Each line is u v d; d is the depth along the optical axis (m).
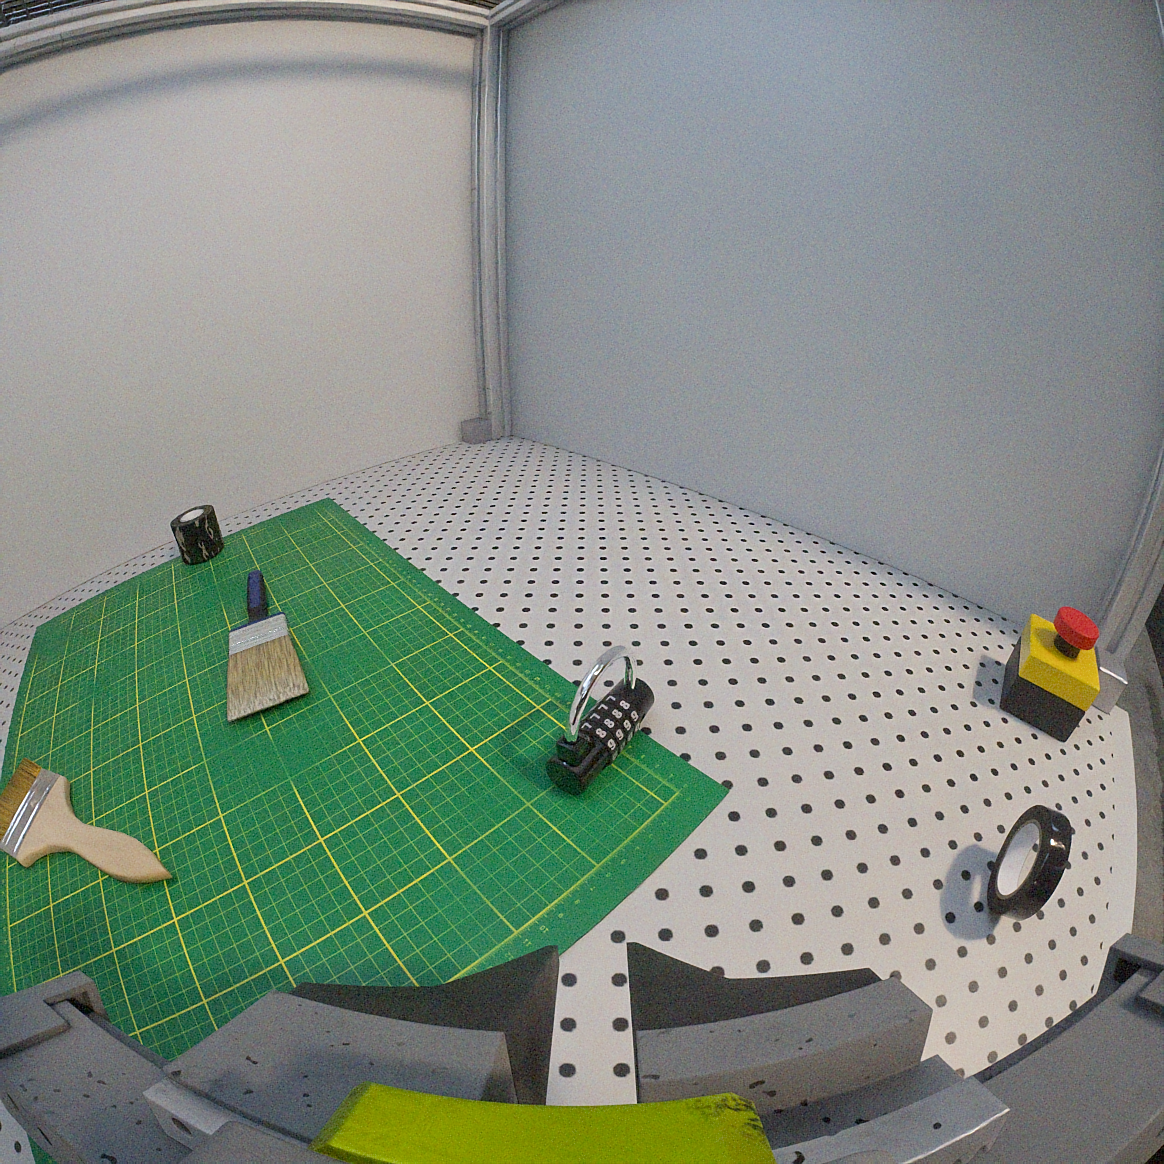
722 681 0.322
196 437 0.493
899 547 0.443
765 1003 0.051
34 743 0.209
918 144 0.247
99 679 0.284
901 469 0.412
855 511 0.466
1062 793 0.206
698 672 0.330
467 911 0.187
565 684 0.316
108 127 0.187
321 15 0.273
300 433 0.604
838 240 0.355
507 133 0.547
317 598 0.397
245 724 0.269
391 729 0.278
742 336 0.477
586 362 0.650
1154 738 0.961
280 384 0.553
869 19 0.185
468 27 0.407
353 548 0.475
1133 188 0.117
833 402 0.437
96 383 0.358
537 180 0.559
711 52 0.310
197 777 0.227
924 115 0.224
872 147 0.279
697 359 0.529
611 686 0.319
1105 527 0.270
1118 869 0.147
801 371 0.448
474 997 0.061
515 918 0.185
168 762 0.232
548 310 0.658
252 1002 0.128
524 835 0.223
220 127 0.304
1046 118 0.141
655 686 0.319
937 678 0.313
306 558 0.459
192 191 0.333
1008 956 0.135
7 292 0.201
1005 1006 0.113
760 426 0.509
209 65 0.228
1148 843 0.655
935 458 0.382
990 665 0.321
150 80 0.184
